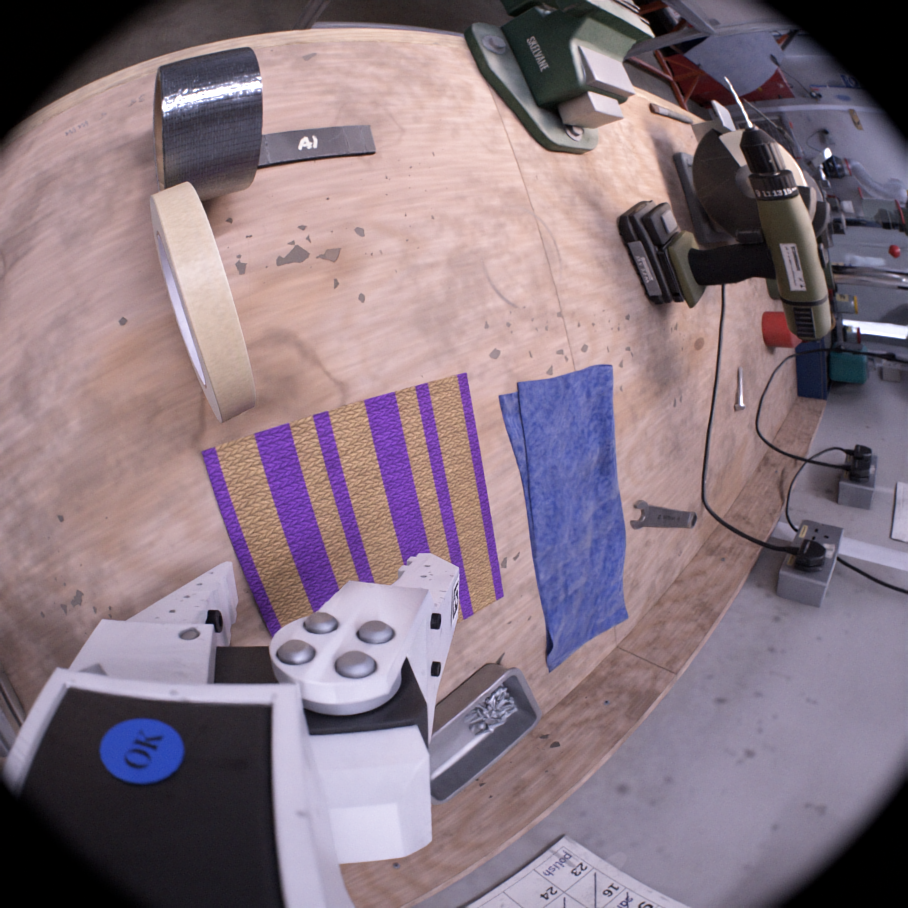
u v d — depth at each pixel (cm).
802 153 198.2
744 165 36.5
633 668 48.8
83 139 13.6
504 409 35.9
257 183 22.1
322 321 26.5
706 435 59.7
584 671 49.8
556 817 34.6
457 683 37.7
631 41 25.0
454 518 34.3
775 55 112.4
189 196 12.3
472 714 38.6
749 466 75.3
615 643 53.0
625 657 50.9
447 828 34.9
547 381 38.0
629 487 48.3
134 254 18.7
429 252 30.0
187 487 23.1
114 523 20.5
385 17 97.7
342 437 28.2
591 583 46.5
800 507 64.8
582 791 36.8
